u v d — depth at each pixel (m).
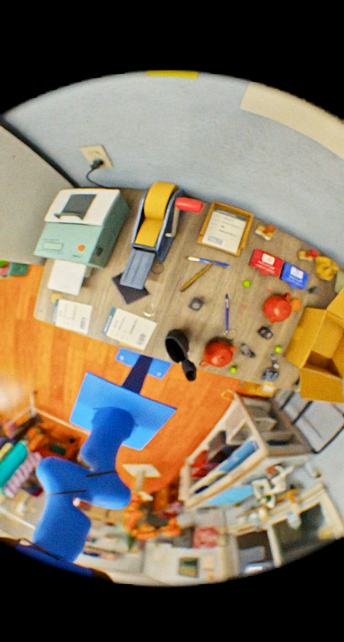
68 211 0.353
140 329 0.551
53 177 0.314
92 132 0.161
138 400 0.574
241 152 0.191
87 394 0.583
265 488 0.646
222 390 1.550
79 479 0.258
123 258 0.506
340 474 0.391
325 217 0.281
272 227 0.393
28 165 0.199
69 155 0.251
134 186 0.456
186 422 1.657
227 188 0.358
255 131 0.111
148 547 1.084
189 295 0.522
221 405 1.590
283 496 0.558
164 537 1.175
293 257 0.472
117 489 0.274
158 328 0.549
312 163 0.130
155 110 0.097
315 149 0.087
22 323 1.514
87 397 0.587
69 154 0.245
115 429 0.492
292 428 1.028
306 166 0.148
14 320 1.514
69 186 0.407
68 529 0.102
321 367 0.547
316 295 0.493
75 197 0.342
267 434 0.968
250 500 0.858
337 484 0.346
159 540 1.159
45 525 0.088
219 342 0.514
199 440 1.719
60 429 1.830
